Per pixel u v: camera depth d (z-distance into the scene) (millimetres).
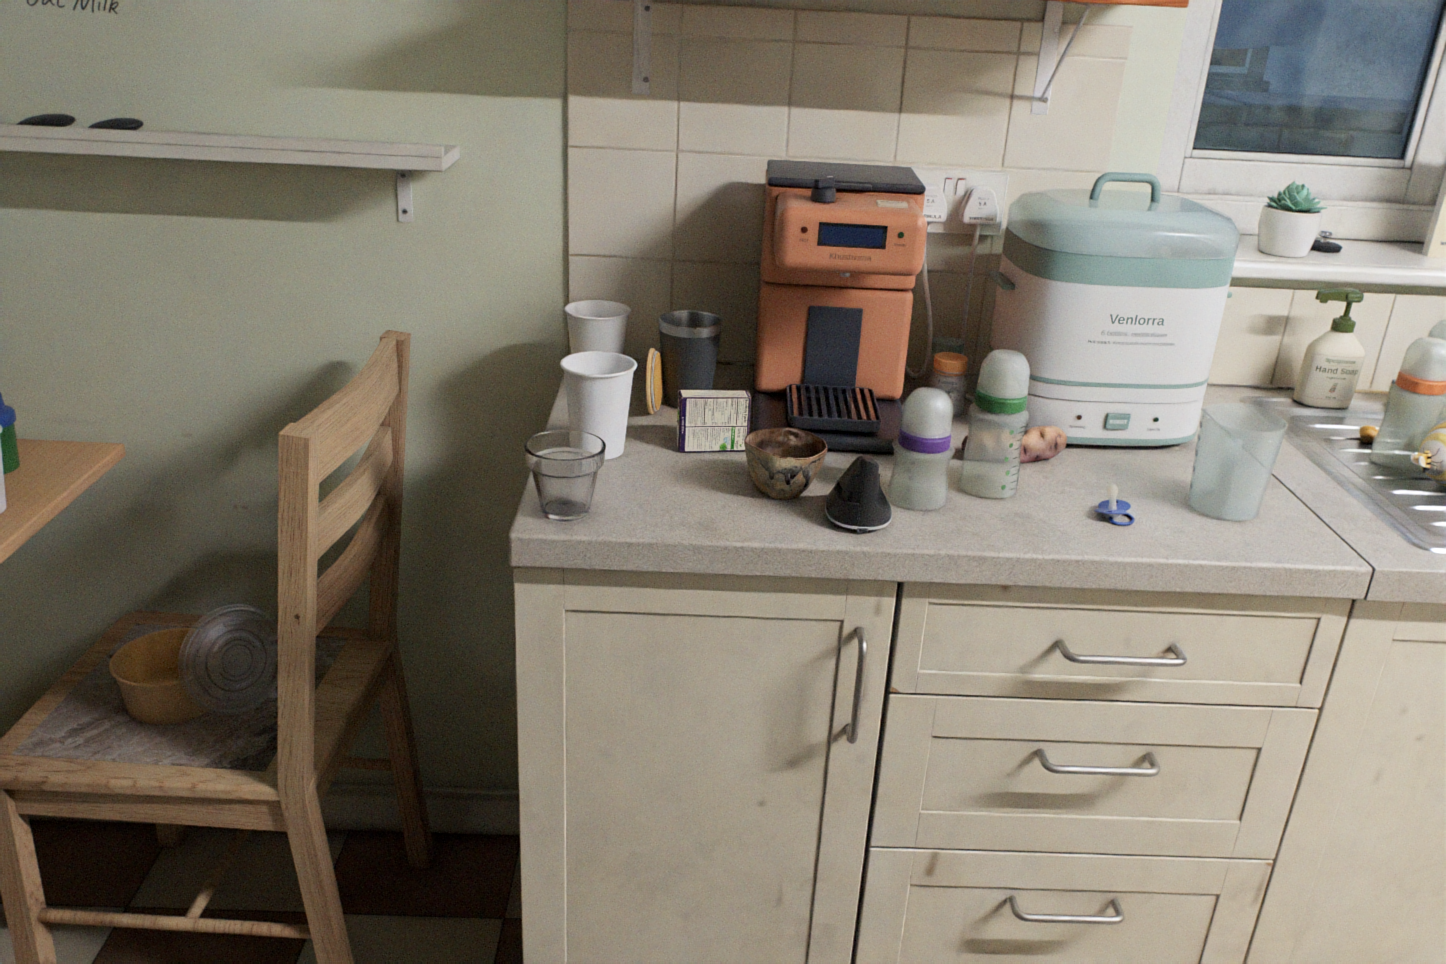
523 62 1617
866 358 1577
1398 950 1519
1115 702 1355
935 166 1672
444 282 1739
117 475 1858
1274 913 1488
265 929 1639
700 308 1751
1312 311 1763
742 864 1447
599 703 1350
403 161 1557
